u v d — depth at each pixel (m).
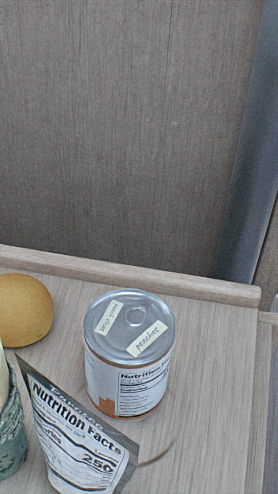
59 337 0.666
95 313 0.553
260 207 1.089
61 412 0.434
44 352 0.651
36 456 0.568
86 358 0.555
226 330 0.684
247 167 1.032
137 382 0.538
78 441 0.435
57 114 1.150
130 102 1.102
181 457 0.575
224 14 0.938
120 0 0.950
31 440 0.579
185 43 0.992
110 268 0.709
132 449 0.396
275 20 0.822
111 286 0.719
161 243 1.366
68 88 1.101
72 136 1.184
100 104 1.117
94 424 0.412
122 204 1.298
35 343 0.658
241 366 0.651
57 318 0.683
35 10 0.987
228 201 1.127
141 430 0.594
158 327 0.545
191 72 1.033
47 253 0.720
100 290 0.714
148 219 1.318
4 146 1.231
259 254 1.338
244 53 0.985
